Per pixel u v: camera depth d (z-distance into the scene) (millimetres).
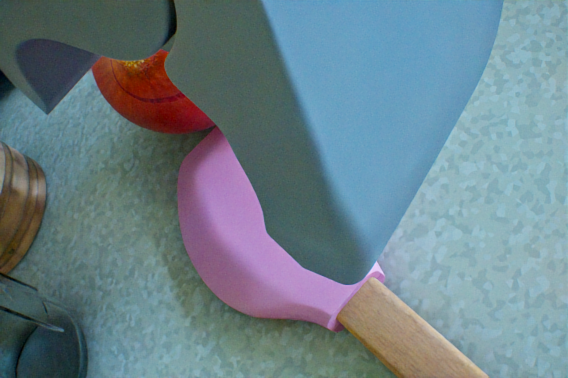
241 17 76
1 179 309
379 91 103
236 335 246
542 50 227
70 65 156
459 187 224
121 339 273
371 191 112
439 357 194
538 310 195
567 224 200
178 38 88
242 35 79
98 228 307
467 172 225
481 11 133
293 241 136
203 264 254
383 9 96
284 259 232
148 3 84
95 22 96
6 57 134
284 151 97
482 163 223
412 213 230
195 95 98
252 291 235
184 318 261
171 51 91
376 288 213
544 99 220
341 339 225
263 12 73
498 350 196
